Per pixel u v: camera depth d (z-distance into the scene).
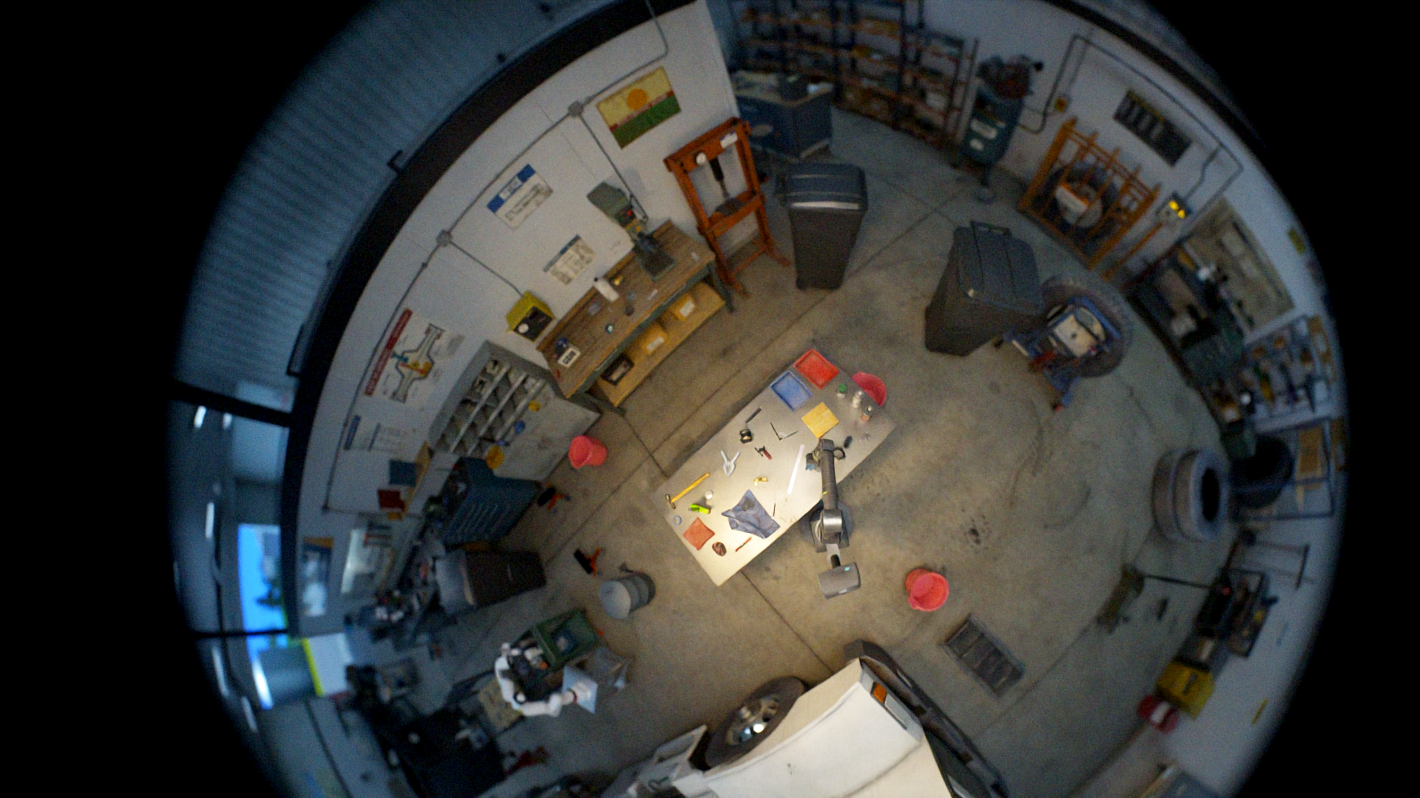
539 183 1.472
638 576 2.817
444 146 0.828
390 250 1.007
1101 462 2.163
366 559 2.082
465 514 2.537
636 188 2.007
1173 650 1.441
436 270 1.365
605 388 3.138
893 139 3.235
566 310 2.494
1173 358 1.964
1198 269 1.209
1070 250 2.479
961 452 2.535
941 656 2.275
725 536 1.991
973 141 2.387
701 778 1.511
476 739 2.226
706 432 3.054
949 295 1.934
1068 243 2.411
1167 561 1.728
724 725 2.180
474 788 2.310
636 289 2.432
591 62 0.973
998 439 2.470
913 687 1.849
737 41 3.421
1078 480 2.212
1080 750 1.579
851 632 2.492
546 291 2.198
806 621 2.589
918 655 2.325
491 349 2.028
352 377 1.235
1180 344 1.795
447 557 2.175
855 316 2.930
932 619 2.359
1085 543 2.099
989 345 2.603
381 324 1.246
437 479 2.528
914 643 2.355
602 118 1.362
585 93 1.140
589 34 0.789
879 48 2.332
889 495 2.620
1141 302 2.024
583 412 3.009
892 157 3.178
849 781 1.263
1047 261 2.547
